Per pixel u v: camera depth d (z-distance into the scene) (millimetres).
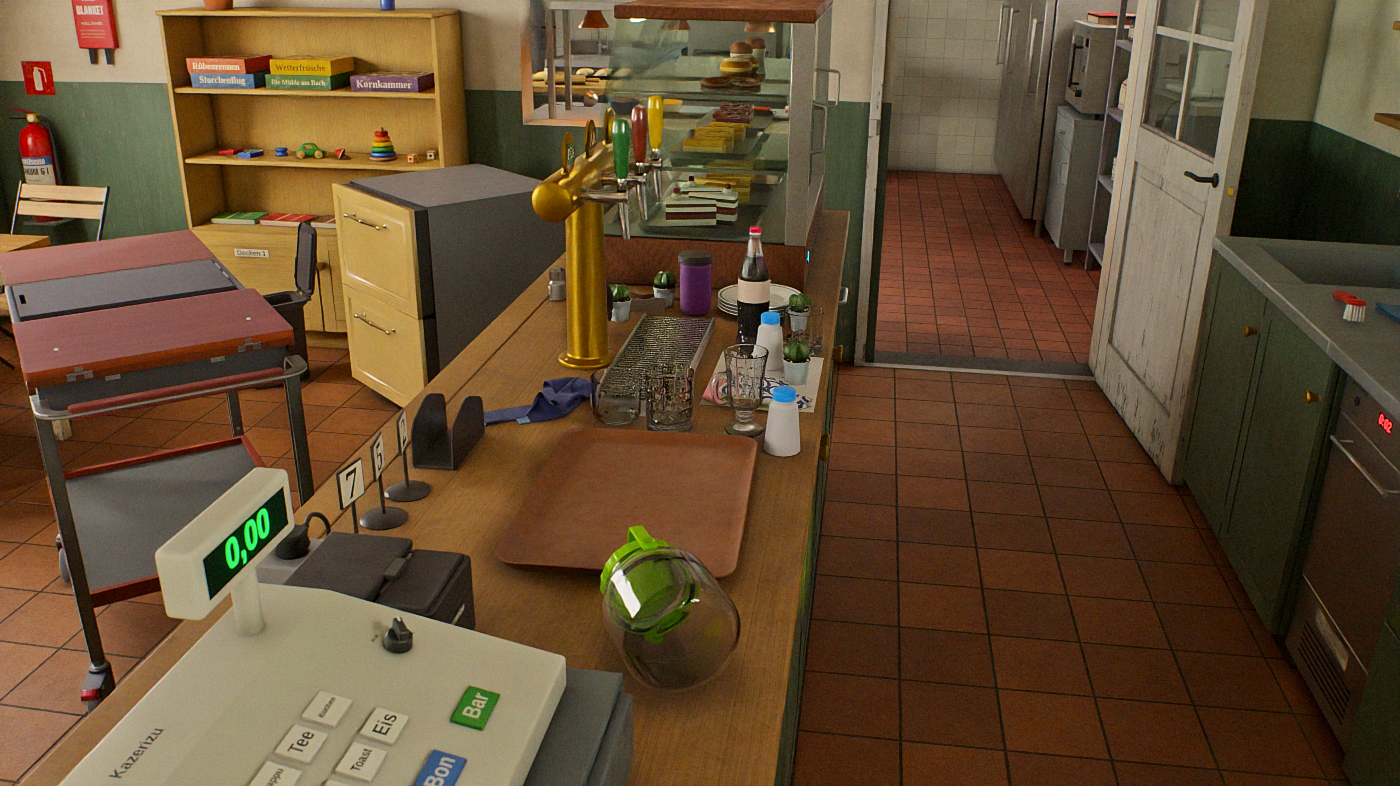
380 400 4513
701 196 2859
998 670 2884
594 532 1626
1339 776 2511
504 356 2316
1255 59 3339
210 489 3101
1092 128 6261
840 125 4647
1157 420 4018
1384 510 2342
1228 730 2664
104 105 5073
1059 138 6704
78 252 3265
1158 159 4087
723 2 2735
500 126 4851
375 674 1017
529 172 4909
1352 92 4018
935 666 2898
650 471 1815
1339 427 2595
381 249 4039
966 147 9145
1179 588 3264
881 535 3541
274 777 877
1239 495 3167
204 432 4196
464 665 1056
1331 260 3371
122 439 4126
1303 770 2530
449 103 4648
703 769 1167
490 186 4182
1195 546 3496
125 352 2416
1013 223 7567
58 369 2325
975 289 6091
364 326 4310
